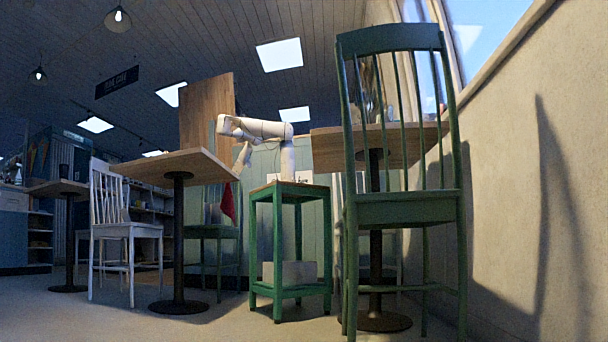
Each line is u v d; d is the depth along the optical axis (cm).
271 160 233.0
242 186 245.3
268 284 151.6
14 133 517.2
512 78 42.6
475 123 68.1
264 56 321.3
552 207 32.1
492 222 61.2
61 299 185.1
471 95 67.9
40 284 246.2
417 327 99.3
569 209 26.7
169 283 293.0
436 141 94.5
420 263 138.7
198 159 148.3
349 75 339.8
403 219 65.6
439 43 54.1
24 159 462.1
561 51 23.8
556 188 30.5
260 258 234.6
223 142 265.0
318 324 127.4
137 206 414.0
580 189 23.4
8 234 284.0
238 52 323.1
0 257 273.0
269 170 233.3
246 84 396.3
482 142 64.7
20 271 304.2
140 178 189.1
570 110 24.1
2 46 261.8
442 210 58.7
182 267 178.2
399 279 134.0
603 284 18.0
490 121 57.9
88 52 309.5
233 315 155.8
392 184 182.3
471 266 76.5
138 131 573.7
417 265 144.1
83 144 490.6
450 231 97.0
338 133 104.2
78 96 412.1
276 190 136.1
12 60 292.3
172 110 484.4
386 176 68.8
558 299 29.4
